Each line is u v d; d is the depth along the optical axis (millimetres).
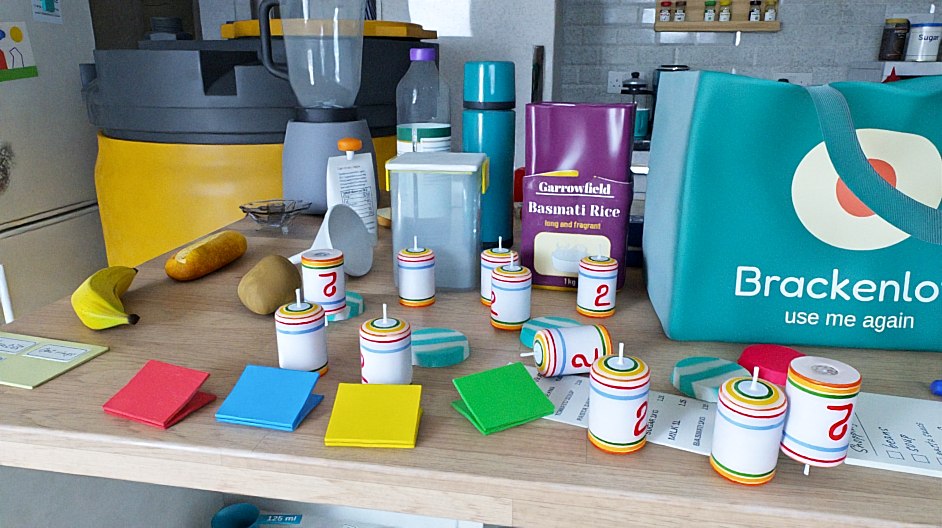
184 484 467
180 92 1448
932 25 2236
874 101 545
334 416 471
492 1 2222
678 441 463
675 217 606
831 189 592
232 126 1474
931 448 450
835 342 615
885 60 2458
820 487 416
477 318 685
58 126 1941
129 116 1513
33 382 540
